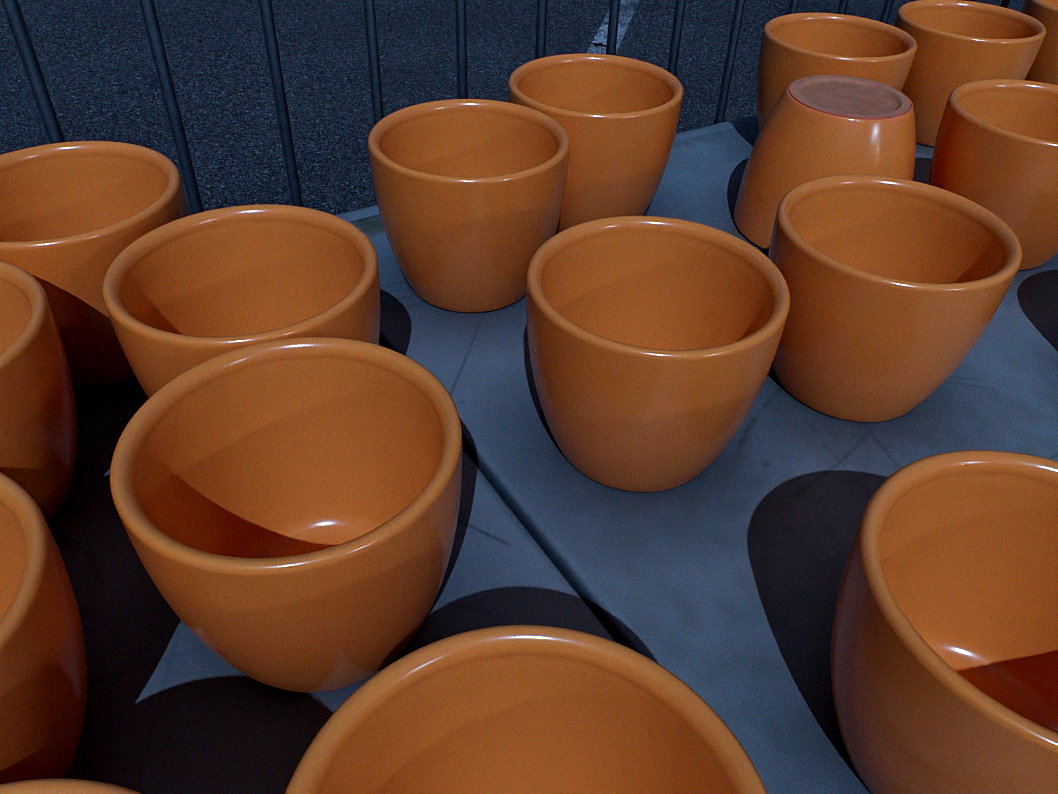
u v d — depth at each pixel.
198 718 0.321
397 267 0.575
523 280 0.525
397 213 0.487
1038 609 0.323
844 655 0.280
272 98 2.750
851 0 3.877
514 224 0.483
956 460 0.299
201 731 0.317
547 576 0.378
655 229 0.430
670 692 0.227
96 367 0.452
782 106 0.575
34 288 0.363
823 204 0.478
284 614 0.268
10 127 2.512
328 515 0.383
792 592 0.375
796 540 0.398
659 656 0.348
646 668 0.231
